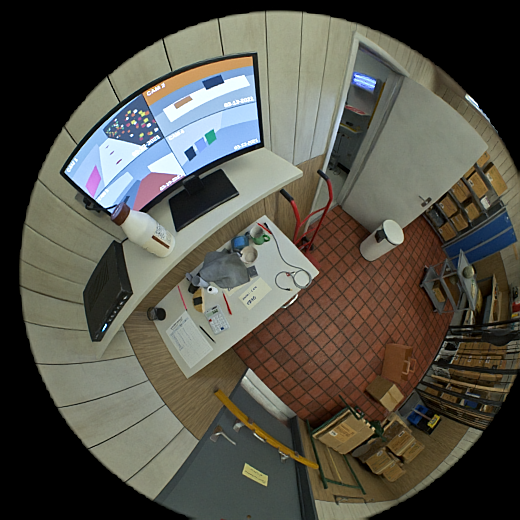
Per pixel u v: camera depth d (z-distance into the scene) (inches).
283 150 22.25
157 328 29.10
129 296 11.28
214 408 25.18
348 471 22.63
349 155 76.08
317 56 5.63
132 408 9.27
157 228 10.21
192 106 5.44
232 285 31.63
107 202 6.61
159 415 12.62
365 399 54.01
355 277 70.95
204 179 14.83
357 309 66.89
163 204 14.69
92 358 8.25
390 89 14.73
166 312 30.23
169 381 21.14
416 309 65.63
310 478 15.65
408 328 63.09
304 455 26.80
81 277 9.40
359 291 69.12
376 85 23.79
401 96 14.01
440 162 22.10
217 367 41.34
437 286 58.23
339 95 14.31
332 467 23.94
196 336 28.98
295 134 20.15
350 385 56.99
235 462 15.25
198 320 29.97
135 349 18.79
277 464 20.53
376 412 50.71
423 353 58.12
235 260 31.71
